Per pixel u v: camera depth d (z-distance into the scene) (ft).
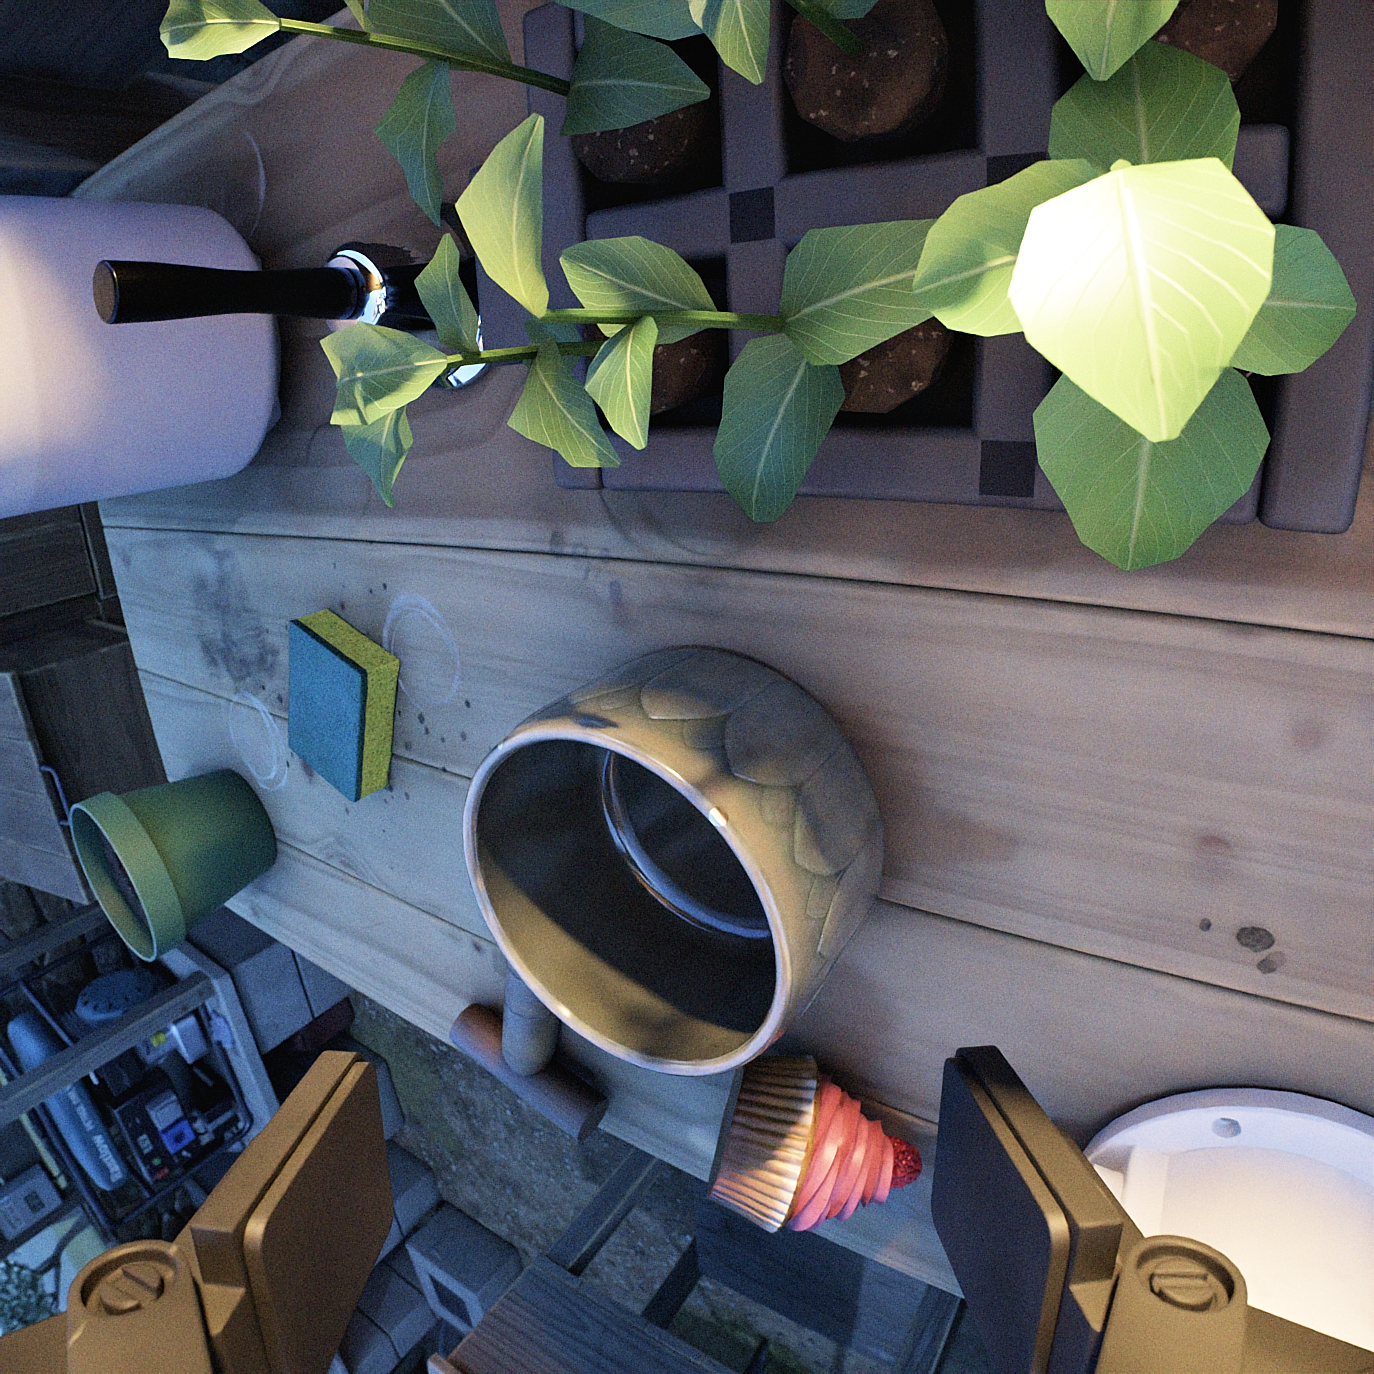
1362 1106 0.646
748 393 0.536
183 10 0.354
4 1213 6.742
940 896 0.840
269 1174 0.267
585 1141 6.742
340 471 1.166
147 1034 6.116
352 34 0.394
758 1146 0.860
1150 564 0.480
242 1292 0.238
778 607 0.840
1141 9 0.250
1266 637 0.595
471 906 1.336
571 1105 1.240
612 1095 1.298
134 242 0.894
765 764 0.681
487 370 0.944
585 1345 3.319
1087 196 0.205
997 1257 0.285
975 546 0.708
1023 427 0.537
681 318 0.390
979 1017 0.859
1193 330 0.179
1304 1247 0.573
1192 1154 0.719
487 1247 8.452
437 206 0.512
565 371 0.500
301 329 1.119
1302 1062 0.670
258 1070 6.992
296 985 7.355
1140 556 0.482
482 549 1.058
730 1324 6.582
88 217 0.866
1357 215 0.387
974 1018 0.863
